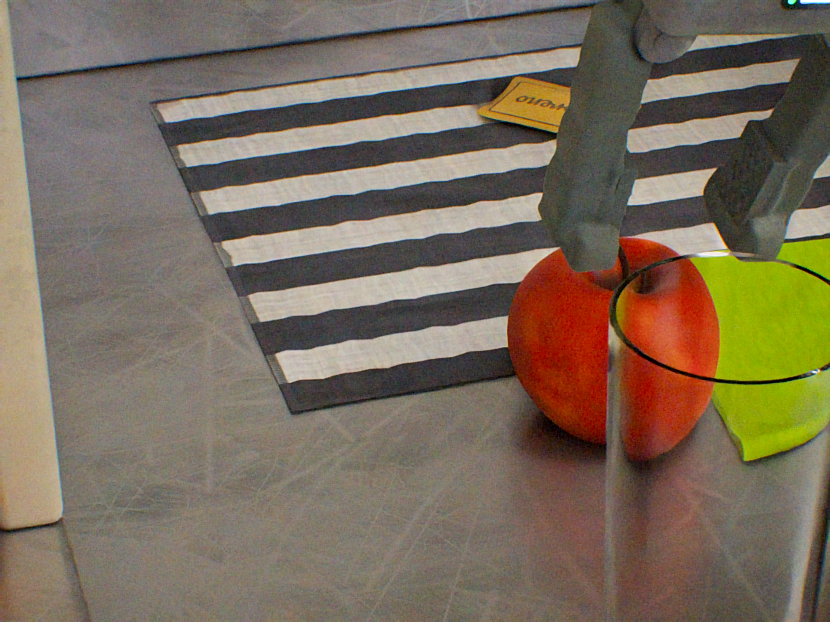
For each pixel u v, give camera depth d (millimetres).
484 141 954
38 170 936
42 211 906
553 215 702
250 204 908
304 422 777
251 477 749
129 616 688
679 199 910
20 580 631
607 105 662
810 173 716
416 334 823
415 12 1049
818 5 633
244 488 744
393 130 963
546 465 754
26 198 595
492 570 706
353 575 704
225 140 956
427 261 868
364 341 819
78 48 1009
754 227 719
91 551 715
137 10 1007
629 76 656
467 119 972
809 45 691
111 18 1006
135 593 697
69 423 777
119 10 1005
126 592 698
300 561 711
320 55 1030
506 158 941
